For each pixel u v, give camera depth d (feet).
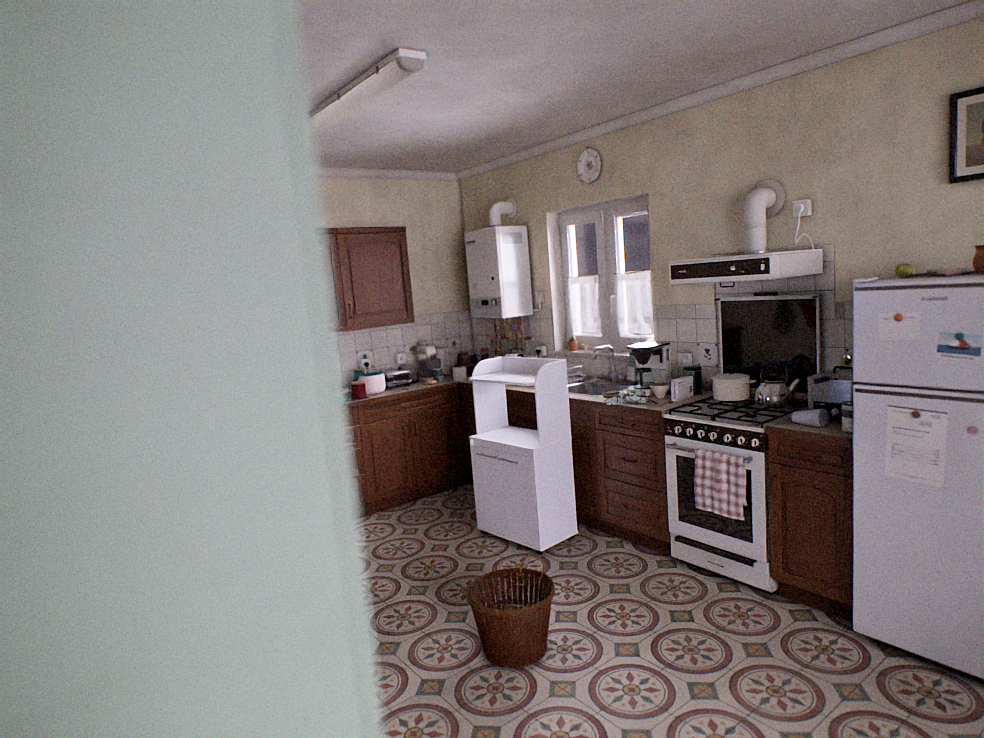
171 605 2.046
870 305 8.249
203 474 2.082
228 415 2.118
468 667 9.241
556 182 15.608
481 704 8.397
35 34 1.741
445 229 18.689
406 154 15.540
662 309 13.589
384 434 15.738
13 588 1.790
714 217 12.277
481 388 13.884
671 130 12.756
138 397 1.953
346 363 17.052
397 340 17.940
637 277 14.418
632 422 12.209
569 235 16.106
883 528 8.531
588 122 13.779
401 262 16.673
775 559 10.163
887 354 8.172
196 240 2.025
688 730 7.604
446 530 14.456
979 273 7.714
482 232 16.495
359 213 17.025
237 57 2.064
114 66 1.859
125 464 1.943
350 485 2.409
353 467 15.317
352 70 9.296
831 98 10.245
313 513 2.320
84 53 1.813
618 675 8.761
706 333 12.798
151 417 1.978
